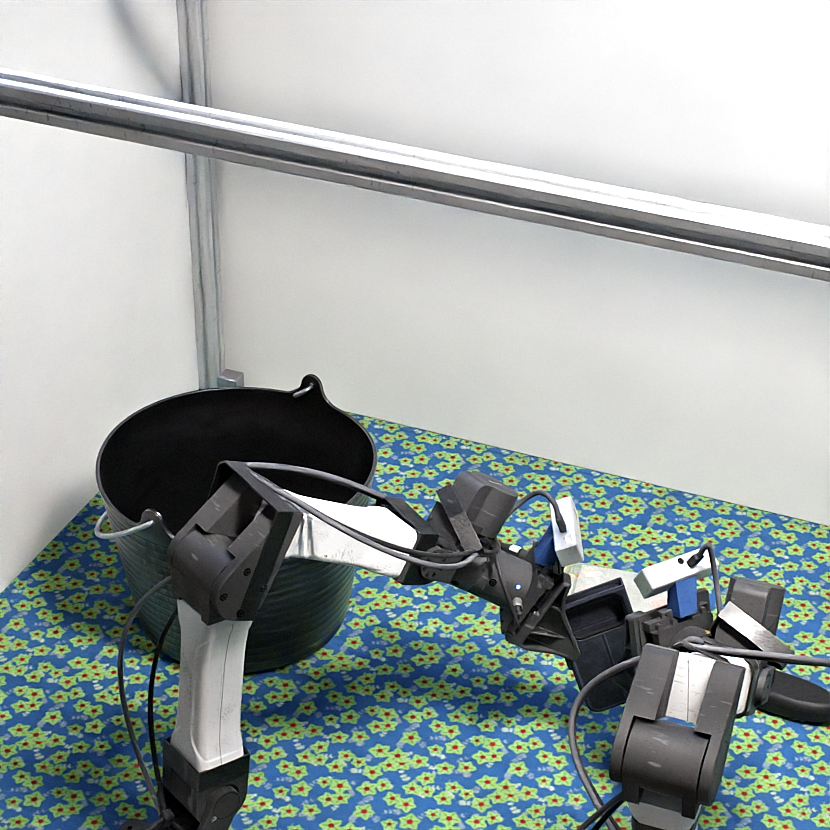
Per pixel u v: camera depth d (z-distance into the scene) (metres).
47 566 2.671
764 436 2.732
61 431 2.677
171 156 2.792
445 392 2.898
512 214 1.597
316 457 2.620
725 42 2.474
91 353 2.706
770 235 1.521
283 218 2.855
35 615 2.587
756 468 2.762
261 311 2.952
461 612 2.602
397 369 2.910
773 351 2.662
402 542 2.152
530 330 2.790
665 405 2.767
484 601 2.621
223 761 2.127
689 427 2.770
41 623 2.574
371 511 2.157
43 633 2.558
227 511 2.041
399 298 2.848
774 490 2.768
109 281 2.708
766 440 2.734
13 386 2.540
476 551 2.201
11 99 1.738
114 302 2.733
